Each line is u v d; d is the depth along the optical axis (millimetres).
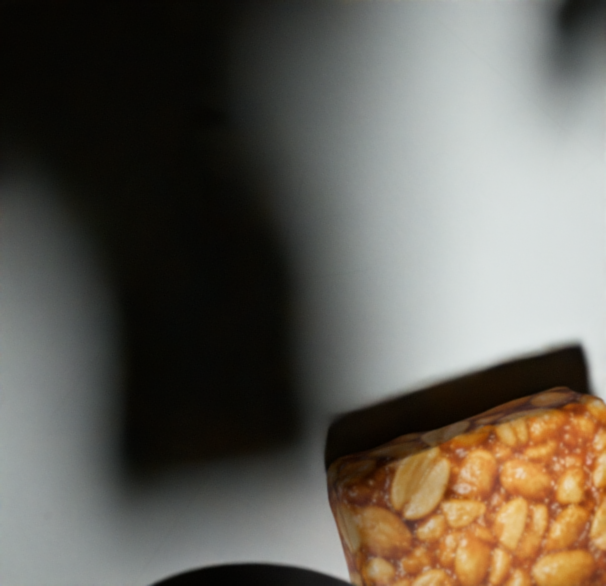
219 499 206
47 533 200
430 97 212
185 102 204
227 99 206
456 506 199
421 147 212
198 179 205
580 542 203
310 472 209
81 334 201
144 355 203
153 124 203
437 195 213
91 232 201
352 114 210
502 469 200
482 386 215
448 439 200
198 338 205
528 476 201
